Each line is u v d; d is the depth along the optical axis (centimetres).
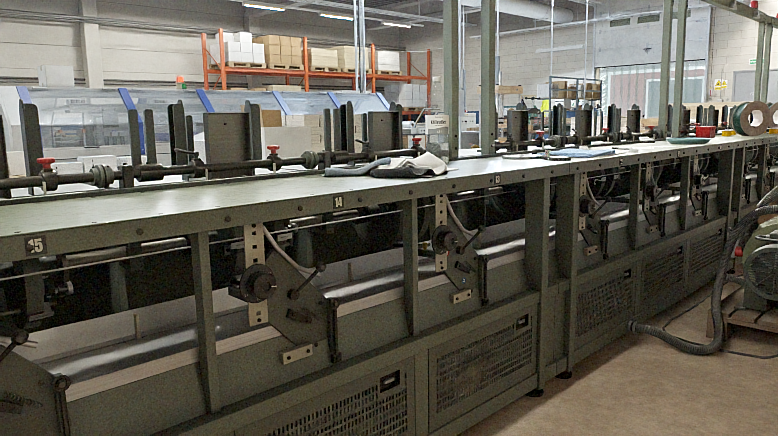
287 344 148.4
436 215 179.3
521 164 214.6
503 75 1959.1
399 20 1989.4
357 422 160.2
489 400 203.7
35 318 134.1
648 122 1062.5
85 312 192.0
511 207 283.4
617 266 264.6
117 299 167.1
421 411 178.9
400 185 157.8
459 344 188.8
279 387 144.2
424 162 183.9
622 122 991.9
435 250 180.2
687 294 333.9
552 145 299.5
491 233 275.5
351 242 275.3
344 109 219.1
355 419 176.2
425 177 171.5
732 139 384.0
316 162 192.9
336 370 153.4
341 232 270.4
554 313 231.8
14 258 96.1
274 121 403.3
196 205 125.0
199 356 132.3
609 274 260.8
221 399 134.9
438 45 2143.9
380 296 170.8
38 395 108.9
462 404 193.3
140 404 122.7
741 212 393.0
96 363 130.2
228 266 170.9
